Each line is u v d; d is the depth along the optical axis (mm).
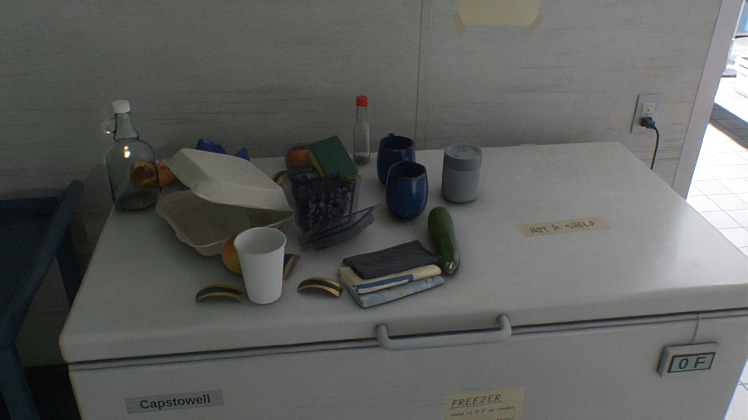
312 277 1220
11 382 1346
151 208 1460
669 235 1387
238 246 1155
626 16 1733
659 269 1280
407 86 1748
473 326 1193
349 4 1622
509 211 1466
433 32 1685
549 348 1252
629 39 1766
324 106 1745
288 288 1214
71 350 1101
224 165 1354
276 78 1690
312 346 1178
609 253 1326
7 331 1299
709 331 1287
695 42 1796
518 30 1712
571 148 1757
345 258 1278
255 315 1147
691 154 1973
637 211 1473
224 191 1244
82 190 1602
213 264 1277
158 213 1359
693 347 1288
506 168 1650
